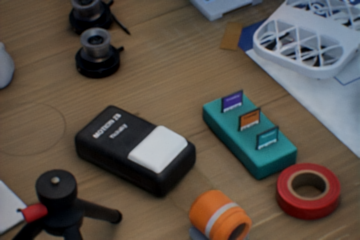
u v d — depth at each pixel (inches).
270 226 34.02
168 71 40.07
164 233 33.89
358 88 39.07
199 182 35.59
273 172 35.72
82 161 36.47
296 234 33.74
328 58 40.44
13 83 39.72
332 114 38.01
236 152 36.22
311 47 39.92
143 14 42.86
